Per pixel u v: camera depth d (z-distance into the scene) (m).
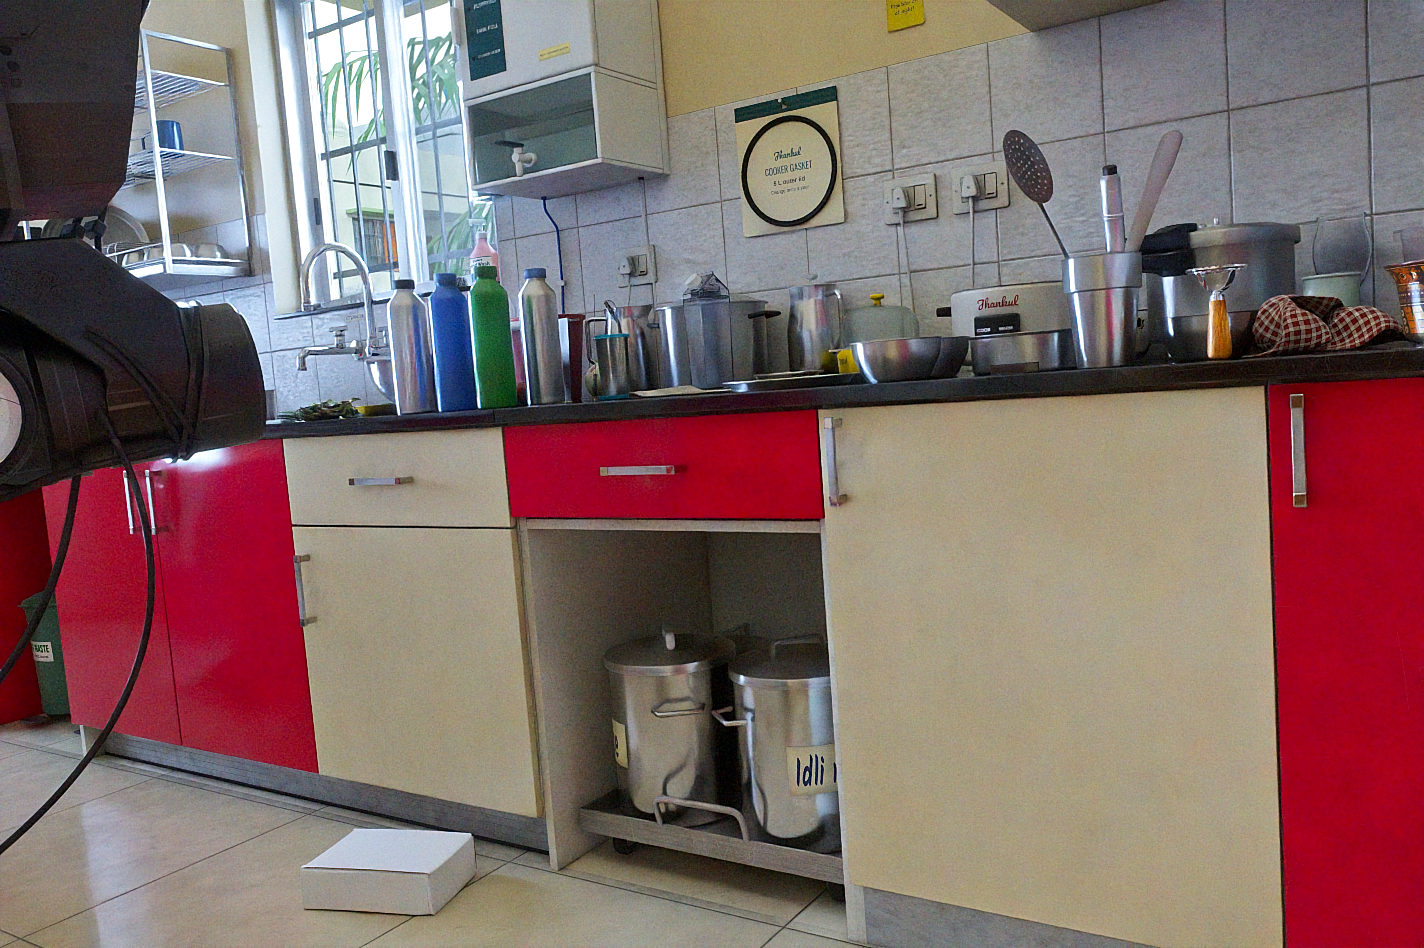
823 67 2.250
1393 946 1.311
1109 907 1.492
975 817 1.583
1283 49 1.804
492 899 1.981
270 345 3.310
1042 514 1.481
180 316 0.819
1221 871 1.408
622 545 2.250
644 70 2.394
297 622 2.387
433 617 2.152
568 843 2.099
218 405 0.845
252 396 0.857
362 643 2.277
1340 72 1.765
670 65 2.447
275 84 3.291
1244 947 1.403
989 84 2.068
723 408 1.713
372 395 3.090
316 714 2.386
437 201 3.015
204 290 3.458
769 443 1.698
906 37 2.149
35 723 3.318
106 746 3.020
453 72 2.926
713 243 2.432
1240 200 1.862
